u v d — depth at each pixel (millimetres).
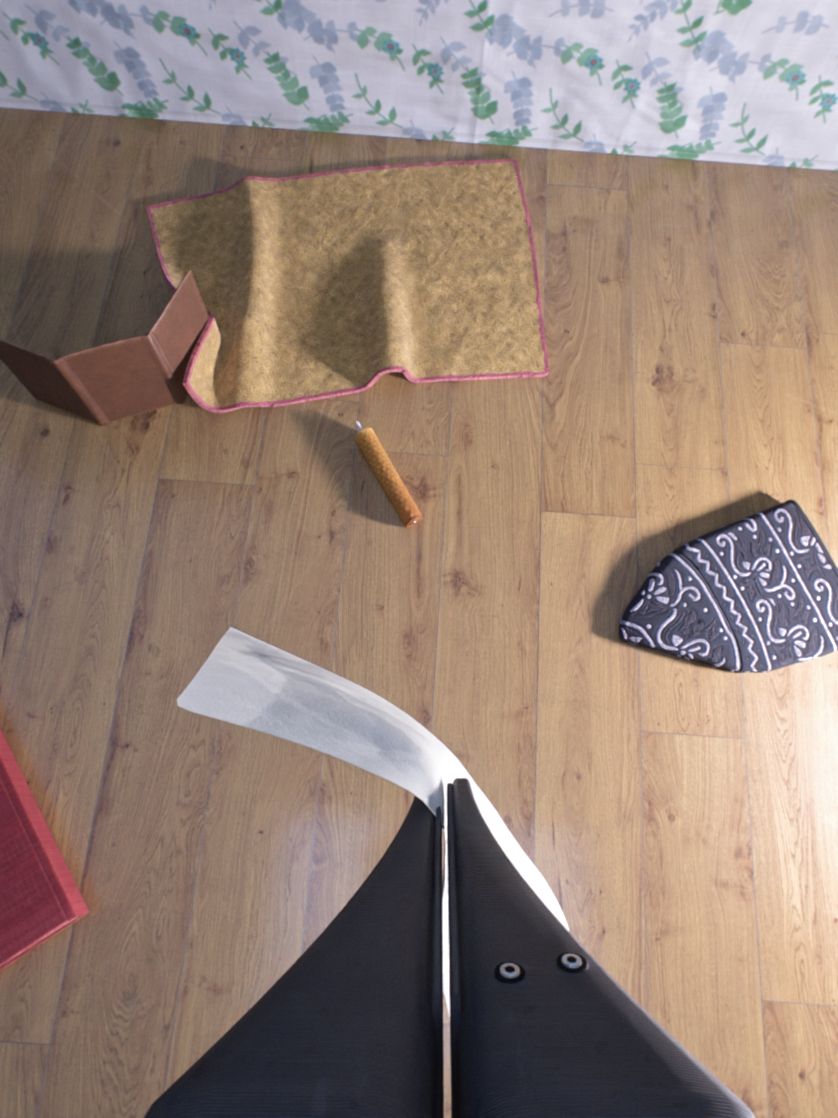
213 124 827
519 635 659
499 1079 76
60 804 606
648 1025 83
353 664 647
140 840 599
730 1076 560
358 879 595
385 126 817
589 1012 85
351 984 90
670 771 627
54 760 616
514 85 762
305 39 731
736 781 626
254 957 576
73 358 615
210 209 786
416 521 682
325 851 600
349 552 679
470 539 686
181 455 703
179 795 610
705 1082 75
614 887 598
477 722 635
